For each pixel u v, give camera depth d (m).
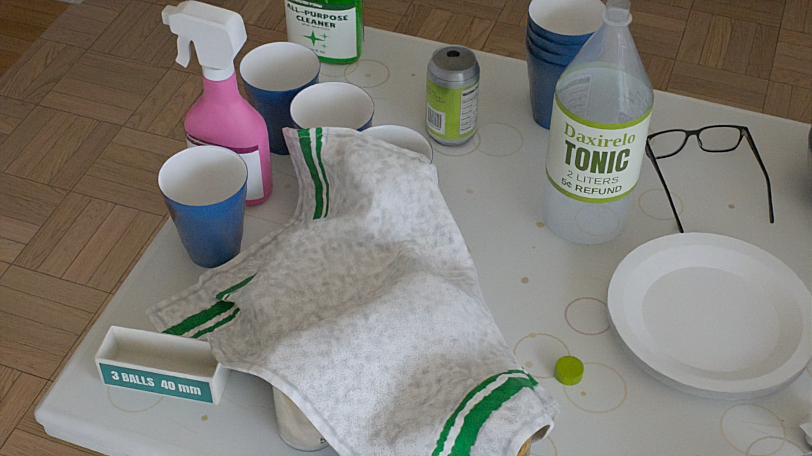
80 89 2.751
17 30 2.918
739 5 3.014
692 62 2.840
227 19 1.250
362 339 1.115
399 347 1.126
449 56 1.466
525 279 1.336
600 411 1.206
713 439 1.182
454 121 1.458
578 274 1.342
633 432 1.188
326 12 1.553
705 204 1.425
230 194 1.347
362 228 1.265
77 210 2.464
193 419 1.196
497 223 1.399
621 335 1.241
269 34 2.908
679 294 1.304
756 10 2.999
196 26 1.254
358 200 1.283
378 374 1.116
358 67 1.612
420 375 1.124
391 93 1.572
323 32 1.578
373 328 1.122
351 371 1.101
